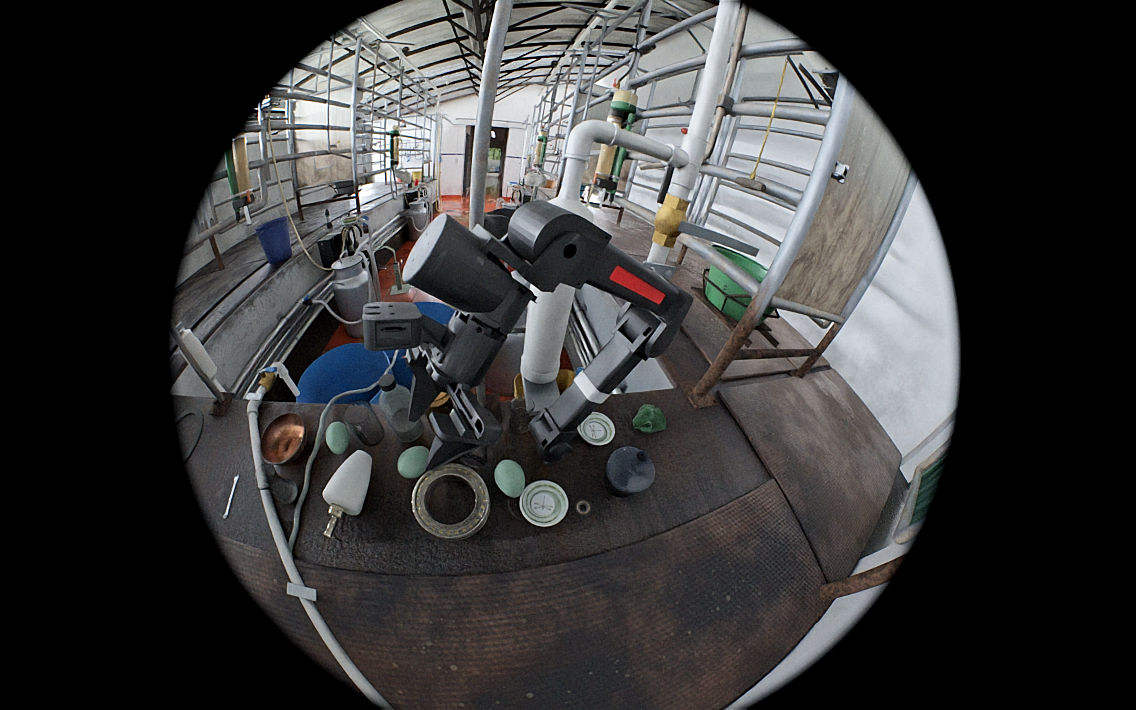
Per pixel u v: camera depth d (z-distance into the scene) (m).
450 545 0.371
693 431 0.676
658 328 0.367
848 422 0.802
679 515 0.484
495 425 0.196
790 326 1.536
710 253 0.693
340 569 0.258
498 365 1.413
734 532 0.437
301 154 0.935
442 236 0.152
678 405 0.746
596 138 0.330
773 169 1.446
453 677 0.185
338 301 1.466
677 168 0.392
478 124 0.240
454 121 5.076
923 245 0.504
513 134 5.764
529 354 0.606
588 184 2.463
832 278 0.591
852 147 0.272
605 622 0.296
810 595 0.287
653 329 0.375
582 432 0.608
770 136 1.349
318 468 0.388
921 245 0.517
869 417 0.874
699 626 0.284
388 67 1.880
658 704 0.169
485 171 0.289
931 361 0.544
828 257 0.520
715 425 0.706
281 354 1.076
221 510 0.199
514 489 0.443
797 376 1.003
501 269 0.214
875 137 0.233
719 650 0.239
